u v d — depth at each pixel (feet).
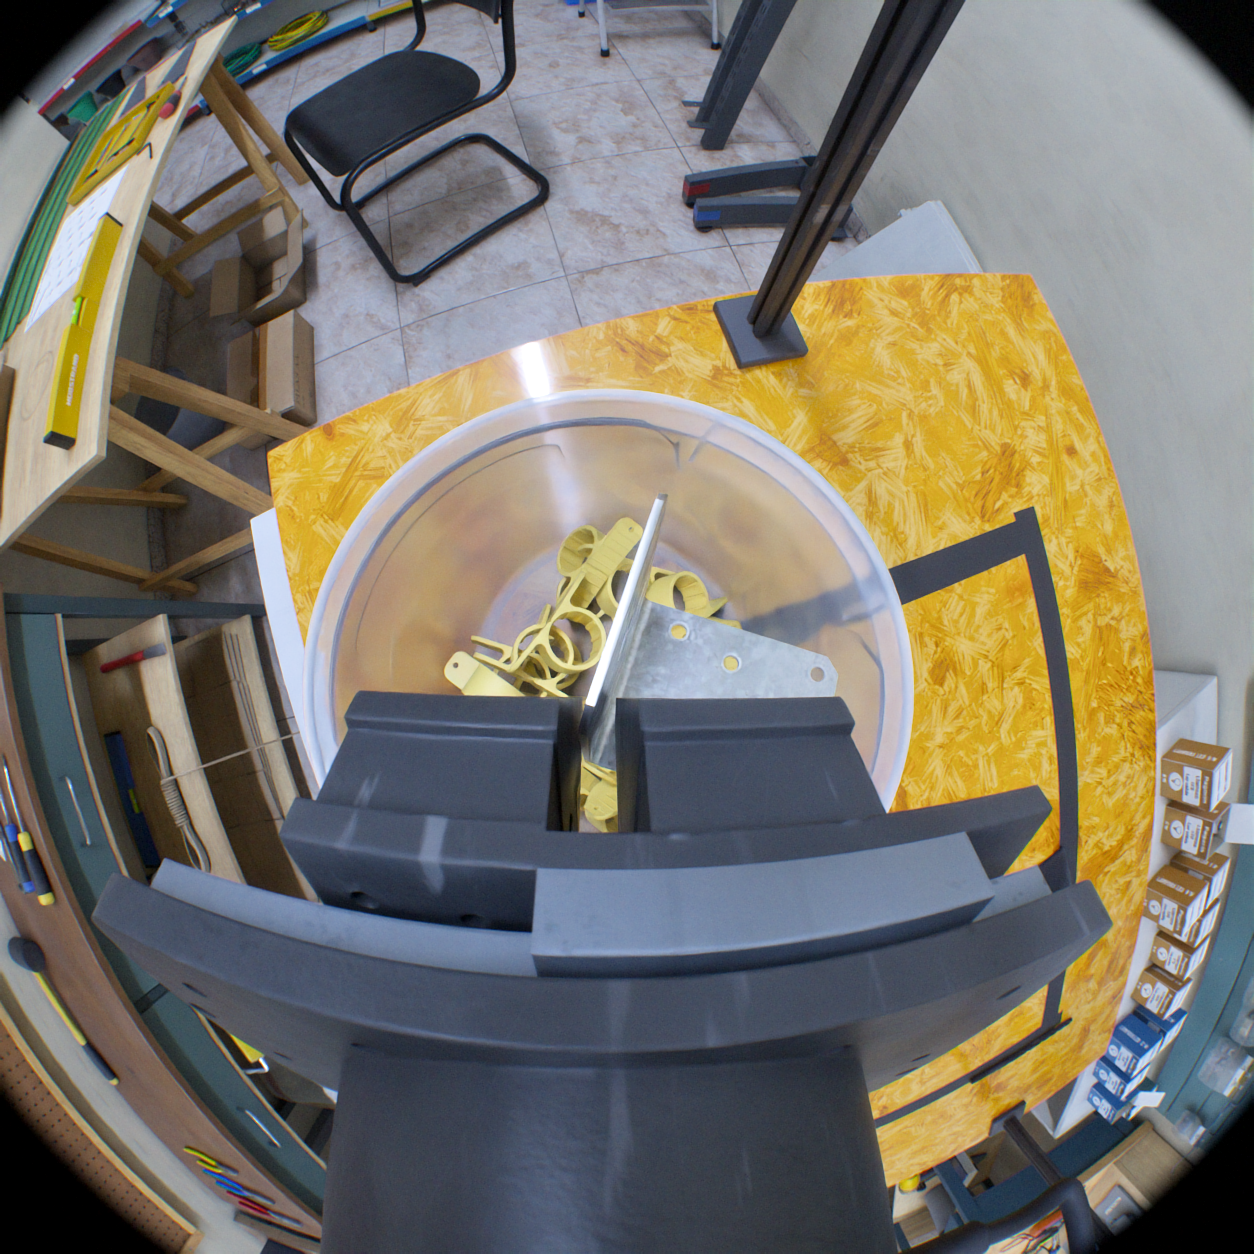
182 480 3.825
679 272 3.942
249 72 3.526
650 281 3.936
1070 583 1.314
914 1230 3.053
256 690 3.488
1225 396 1.236
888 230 3.041
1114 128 1.019
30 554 1.933
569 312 3.918
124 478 3.266
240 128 2.348
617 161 3.961
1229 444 1.308
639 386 1.298
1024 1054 1.281
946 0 0.235
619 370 1.298
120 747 2.441
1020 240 2.219
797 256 0.898
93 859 1.433
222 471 2.515
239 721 3.445
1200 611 1.752
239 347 3.468
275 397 3.469
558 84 3.978
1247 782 1.351
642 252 3.941
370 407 1.284
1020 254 2.286
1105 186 1.348
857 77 0.445
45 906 1.109
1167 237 1.151
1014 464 1.317
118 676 2.494
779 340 1.268
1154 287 1.413
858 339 1.313
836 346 1.311
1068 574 1.314
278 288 3.866
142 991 1.317
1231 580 1.483
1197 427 1.500
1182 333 1.367
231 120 2.208
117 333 1.356
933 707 1.297
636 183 3.957
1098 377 2.120
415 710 0.195
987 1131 1.270
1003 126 1.743
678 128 3.984
